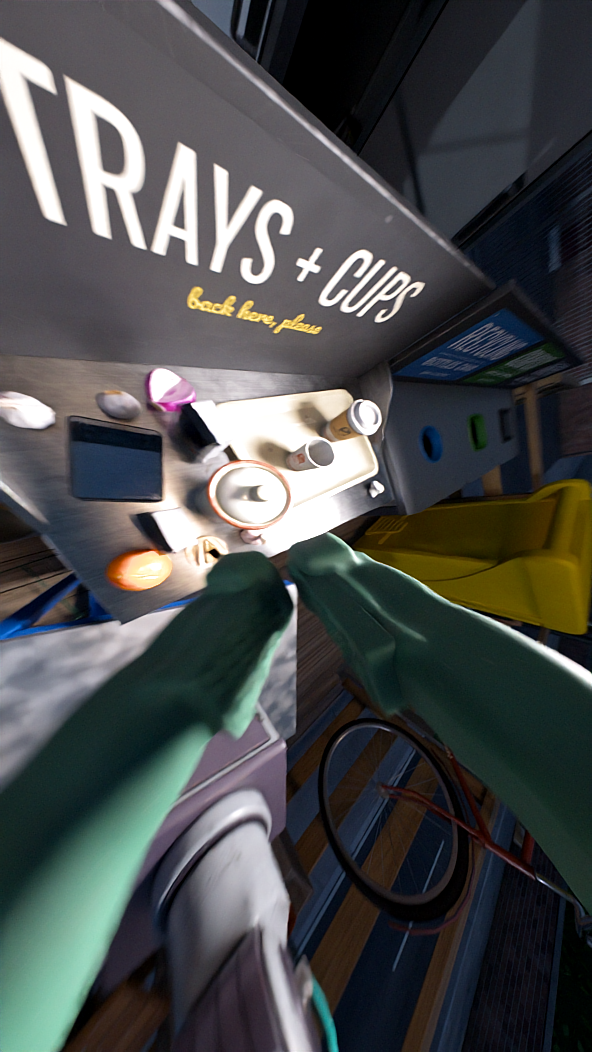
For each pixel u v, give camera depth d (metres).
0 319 0.228
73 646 0.337
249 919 0.178
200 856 0.218
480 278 0.356
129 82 0.123
